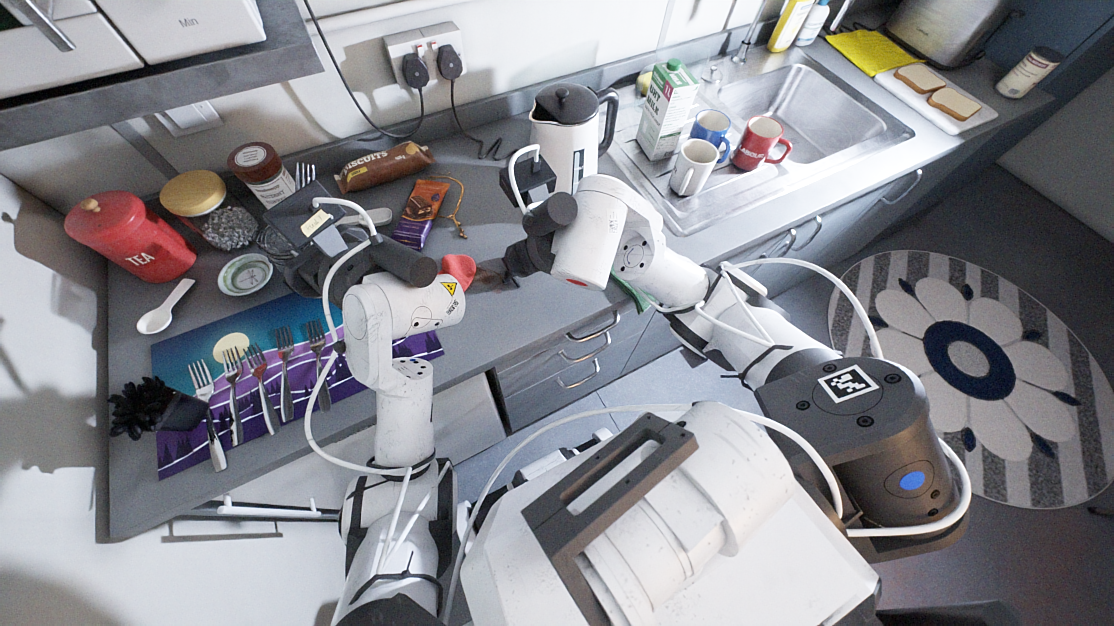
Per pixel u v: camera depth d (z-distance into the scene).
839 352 0.423
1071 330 1.827
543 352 0.904
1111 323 1.853
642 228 0.479
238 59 0.399
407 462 0.476
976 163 1.618
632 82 1.116
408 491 0.478
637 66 1.090
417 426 0.472
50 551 0.502
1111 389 1.685
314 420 0.645
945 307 1.852
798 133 1.266
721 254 0.837
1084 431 1.595
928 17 1.172
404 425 0.462
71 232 0.635
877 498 0.316
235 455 0.615
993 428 1.583
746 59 1.174
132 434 0.548
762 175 0.959
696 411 0.223
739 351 0.482
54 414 0.579
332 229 0.449
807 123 1.240
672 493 0.190
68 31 0.342
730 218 0.884
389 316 0.401
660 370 1.668
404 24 0.766
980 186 2.270
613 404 1.592
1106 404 1.653
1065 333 1.813
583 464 0.203
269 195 0.742
